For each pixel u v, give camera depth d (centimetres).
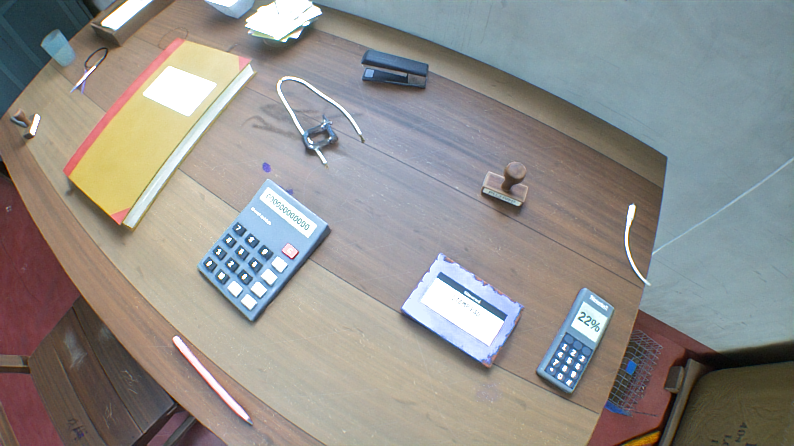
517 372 33.7
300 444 30.6
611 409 88.6
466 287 36.6
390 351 35.1
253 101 50.1
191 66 50.1
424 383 33.6
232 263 37.6
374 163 45.0
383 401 32.8
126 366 59.4
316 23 57.9
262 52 54.9
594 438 87.7
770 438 40.0
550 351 33.6
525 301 37.1
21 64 102.6
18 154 47.7
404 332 36.0
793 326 50.8
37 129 50.2
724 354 83.8
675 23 31.2
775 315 53.8
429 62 53.0
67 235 40.5
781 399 43.8
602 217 41.4
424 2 51.0
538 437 30.4
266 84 51.5
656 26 33.2
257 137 47.1
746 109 32.0
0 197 127.9
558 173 44.3
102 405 54.9
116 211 38.9
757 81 28.2
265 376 33.7
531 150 45.8
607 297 36.9
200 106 46.1
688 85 36.1
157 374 33.1
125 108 46.8
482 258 39.5
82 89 53.4
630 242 39.8
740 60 28.2
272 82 51.7
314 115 48.6
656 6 31.2
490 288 36.5
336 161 45.2
